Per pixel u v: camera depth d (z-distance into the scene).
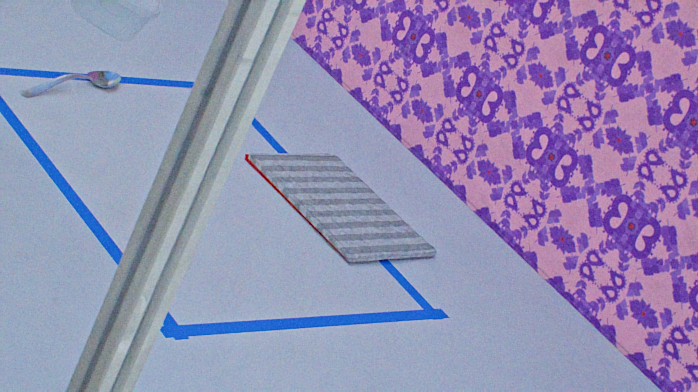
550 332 2.137
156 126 2.173
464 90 2.420
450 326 2.021
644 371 2.149
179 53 2.453
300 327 1.847
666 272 2.122
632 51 2.170
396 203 2.301
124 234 1.861
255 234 2.011
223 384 1.666
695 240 2.086
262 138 2.298
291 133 2.363
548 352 2.079
